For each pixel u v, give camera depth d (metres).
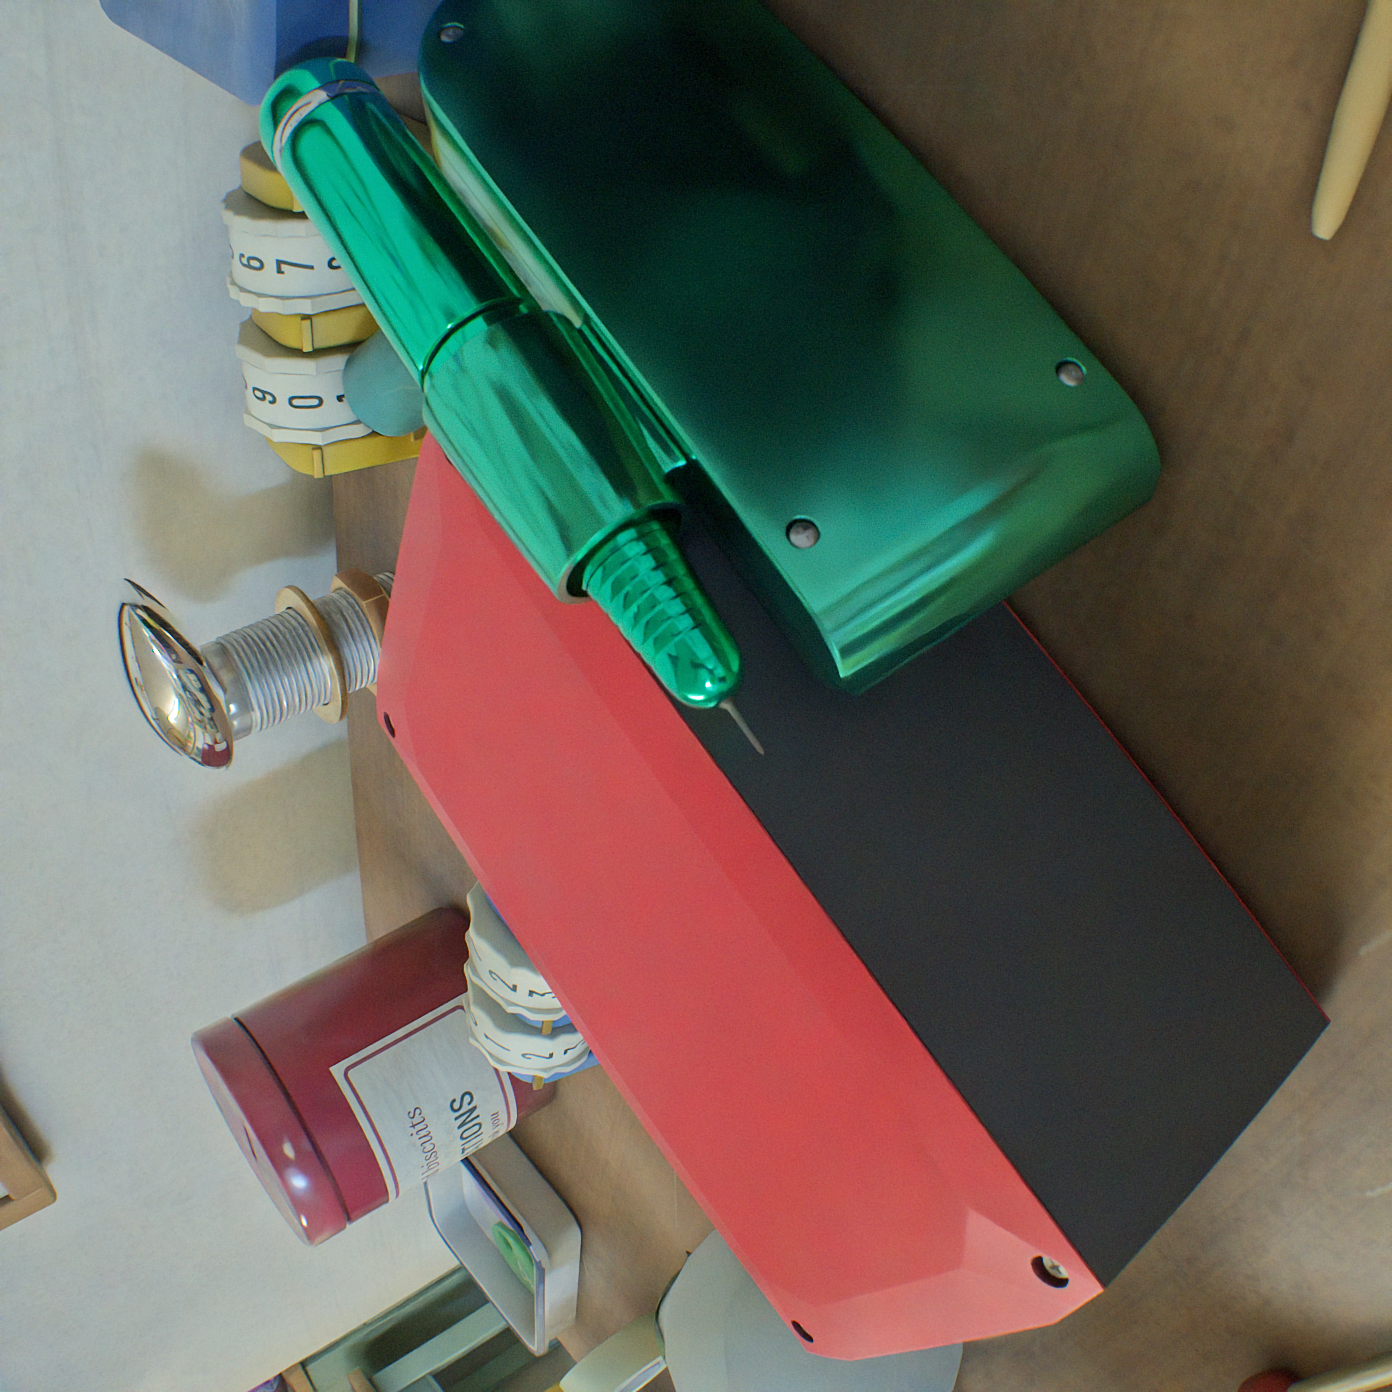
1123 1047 0.165
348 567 0.447
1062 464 0.166
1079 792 0.188
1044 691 0.197
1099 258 0.172
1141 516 0.184
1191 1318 0.238
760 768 0.171
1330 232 0.140
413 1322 2.357
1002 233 0.183
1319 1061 0.191
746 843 0.169
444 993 0.453
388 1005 0.444
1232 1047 0.171
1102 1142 0.156
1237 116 0.146
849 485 0.163
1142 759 0.201
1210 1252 0.227
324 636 0.378
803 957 0.167
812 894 0.163
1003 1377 0.307
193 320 0.374
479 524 0.192
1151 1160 0.157
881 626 0.160
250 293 0.282
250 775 0.526
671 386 0.167
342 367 0.296
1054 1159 0.153
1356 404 0.149
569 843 0.209
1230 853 0.192
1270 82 0.140
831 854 0.167
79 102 0.301
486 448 0.163
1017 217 0.180
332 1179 0.416
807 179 0.180
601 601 0.164
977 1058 0.157
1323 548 0.161
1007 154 0.176
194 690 0.344
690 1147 0.220
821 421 0.166
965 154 0.182
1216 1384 0.239
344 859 0.610
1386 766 0.164
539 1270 0.523
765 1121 0.193
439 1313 2.428
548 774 0.205
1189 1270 0.234
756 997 0.180
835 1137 0.178
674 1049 0.209
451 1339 2.234
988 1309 0.166
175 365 0.379
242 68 0.197
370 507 0.411
